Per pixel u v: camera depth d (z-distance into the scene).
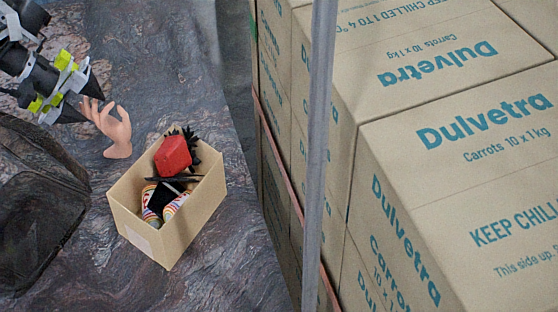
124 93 1.351
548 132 0.698
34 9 0.975
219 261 1.004
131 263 1.007
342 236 0.886
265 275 0.982
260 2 1.150
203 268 0.995
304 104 0.954
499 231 0.595
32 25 0.982
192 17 1.589
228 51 2.869
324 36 0.460
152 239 0.954
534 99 0.742
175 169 1.028
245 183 1.137
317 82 0.489
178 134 1.070
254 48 1.272
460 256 0.573
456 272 0.560
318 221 0.625
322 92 0.506
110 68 1.422
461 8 0.903
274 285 0.967
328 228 0.961
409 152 0.679
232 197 1.111
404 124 0.715
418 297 0.635
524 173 0.651
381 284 0.748
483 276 0.557
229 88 2.654
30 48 1.483
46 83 1.017
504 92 0.754
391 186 0.646
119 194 1.012
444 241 0.586
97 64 1.434
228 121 1.273
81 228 1.066
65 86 1.028
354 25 0.880
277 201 1.395
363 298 0.840
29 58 0.995
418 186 0.640
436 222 0.604
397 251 0.668
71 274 0.996
